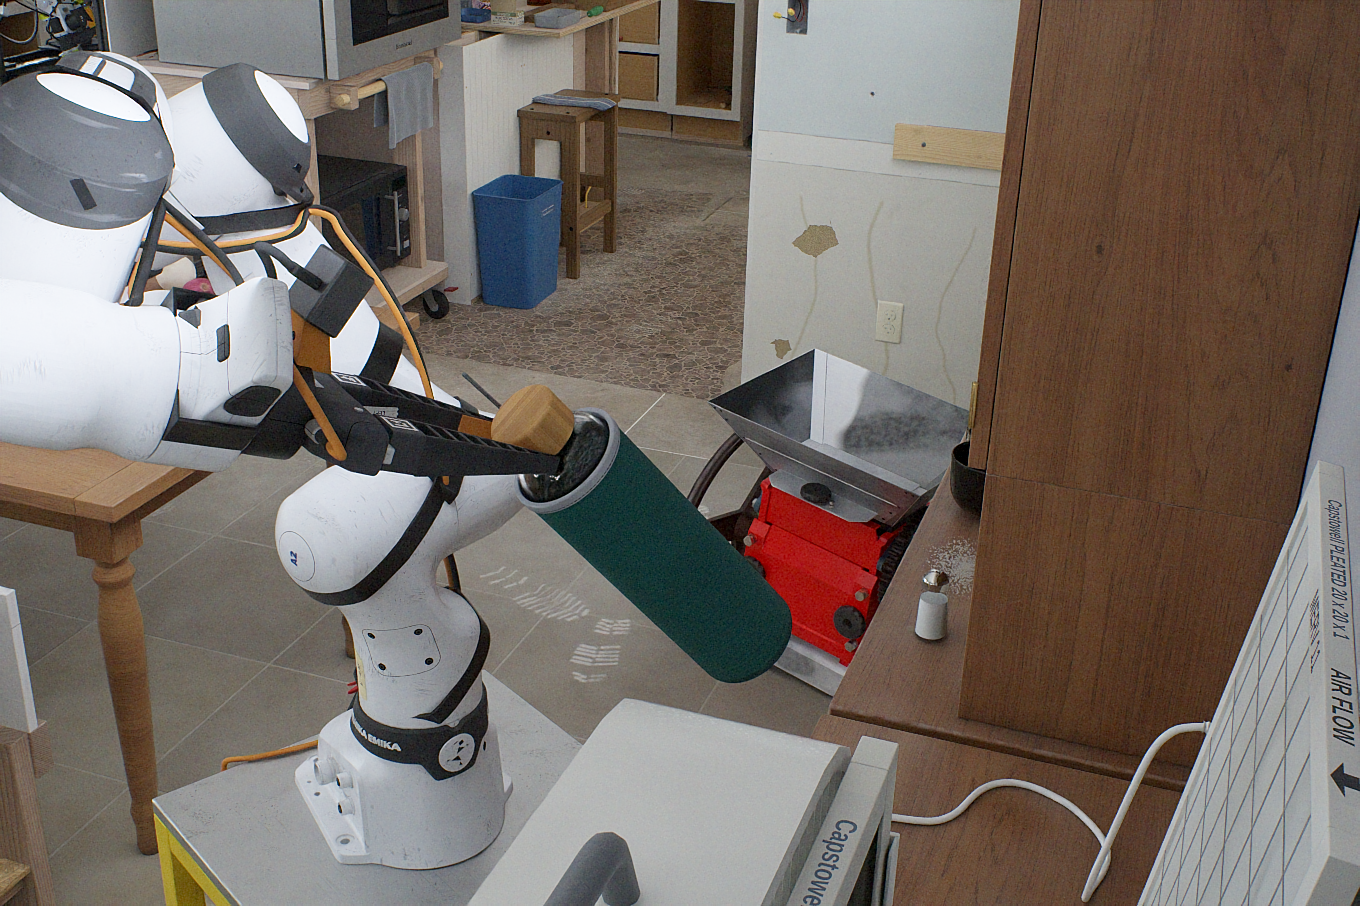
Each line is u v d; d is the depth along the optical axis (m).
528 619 3.549
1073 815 1.571
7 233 0.844
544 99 5.702
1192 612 1.599
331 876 1.397
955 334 4.149
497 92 5.432
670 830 0.676
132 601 2.571
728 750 0.731
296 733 3.121
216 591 3.627
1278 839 0.900
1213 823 1.149
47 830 2.827
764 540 3.263
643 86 7.767
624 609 3.602
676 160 7.493
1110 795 1.603
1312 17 1.352
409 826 1.400
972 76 3.878
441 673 1.350
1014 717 1.717
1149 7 1.394
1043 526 1.619
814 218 4.161
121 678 2.605
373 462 0.891
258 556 3.786
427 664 1.340
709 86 8.180
